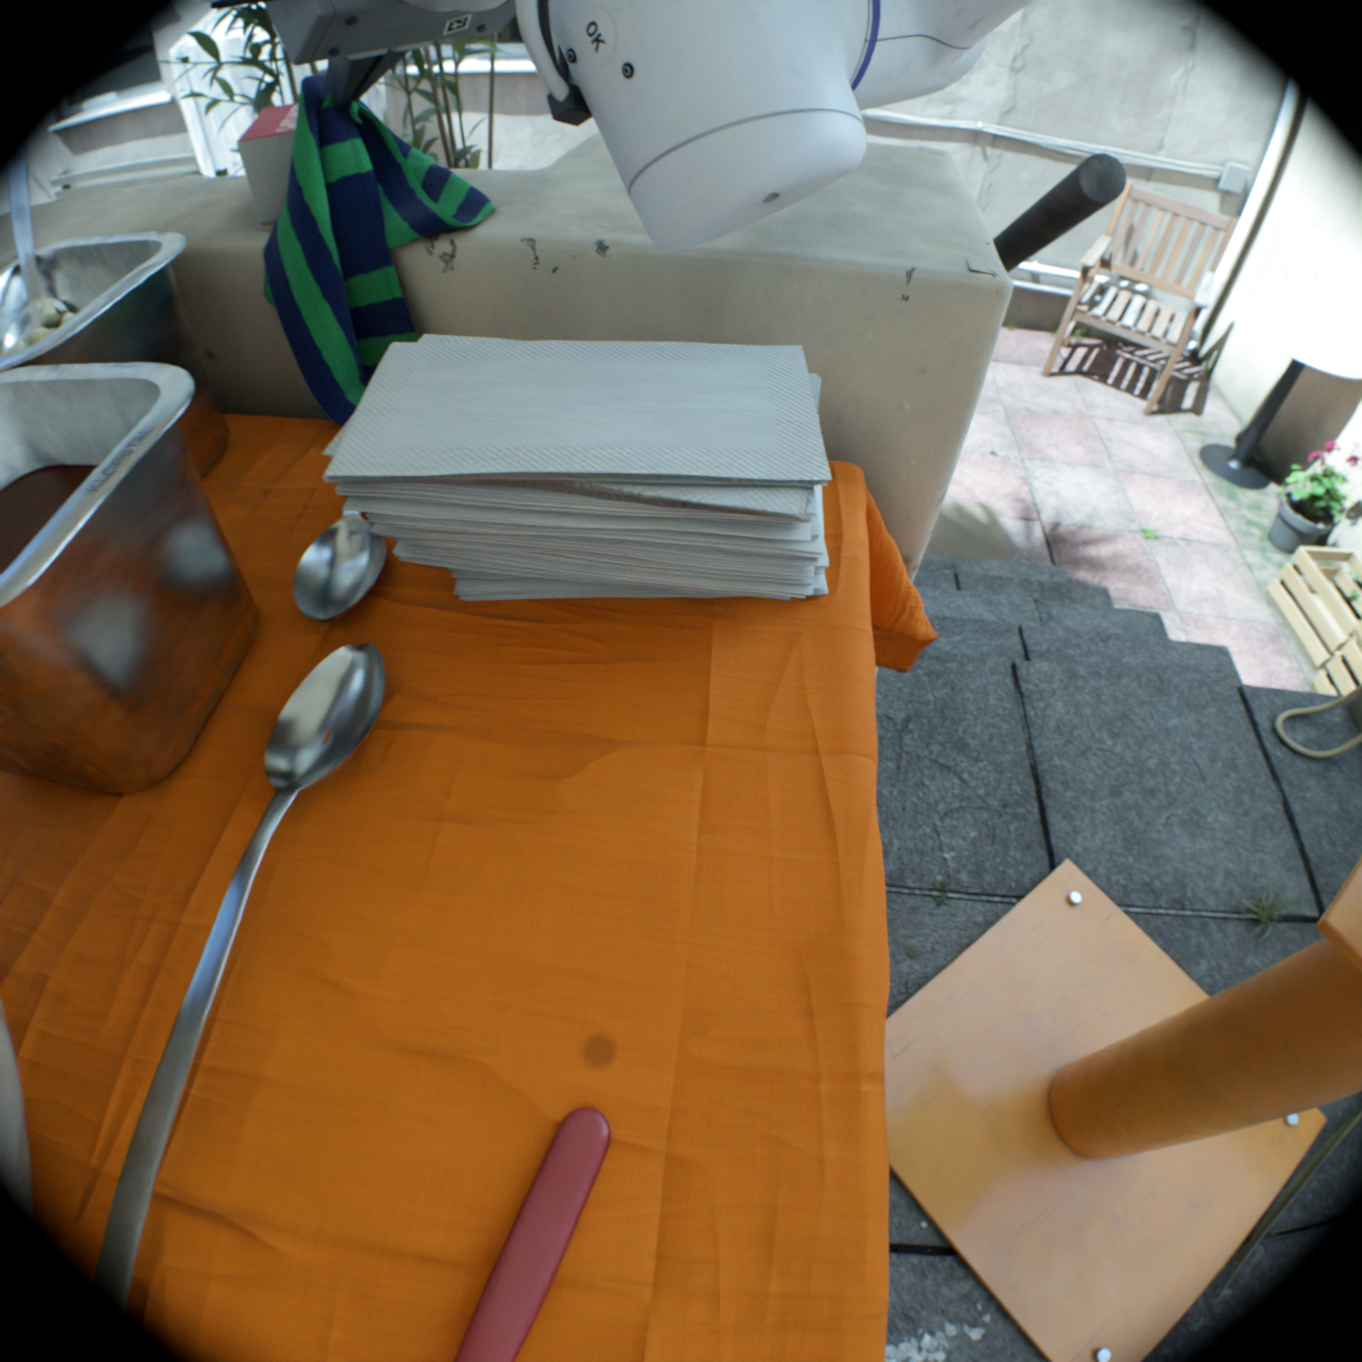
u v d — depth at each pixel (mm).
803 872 330
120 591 289
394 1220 242
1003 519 3050
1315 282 3038
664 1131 265
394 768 358
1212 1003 648
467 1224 243
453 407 335
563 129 3598
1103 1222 813
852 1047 281
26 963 288
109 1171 242
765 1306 230
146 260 429
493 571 398
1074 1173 851
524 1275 226
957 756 1250
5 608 235
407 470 305
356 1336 218
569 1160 251
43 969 288
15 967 286
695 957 306
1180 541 3014
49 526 245
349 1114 263
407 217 455
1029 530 3012
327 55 334
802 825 345
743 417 335
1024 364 3894
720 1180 255
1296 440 3218
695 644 412
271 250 456
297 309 465
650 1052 283
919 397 510
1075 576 2849
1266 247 3402
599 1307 229
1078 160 3410
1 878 311
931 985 1001
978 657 1390
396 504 337
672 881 326
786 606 433
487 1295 221
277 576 439
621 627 419
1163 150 3290
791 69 241
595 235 457
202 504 336
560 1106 269
